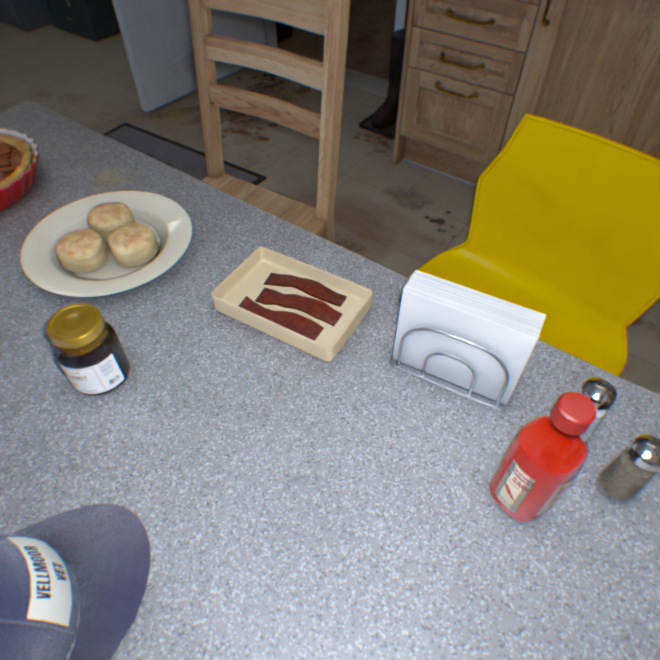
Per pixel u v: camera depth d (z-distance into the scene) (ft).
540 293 3.685
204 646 1.471
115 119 8.622
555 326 3.565
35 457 1.860
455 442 1.901
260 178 7.415
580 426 1.335
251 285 2.423
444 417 1.972
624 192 3.078
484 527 1.695
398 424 1.951
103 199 2.784
